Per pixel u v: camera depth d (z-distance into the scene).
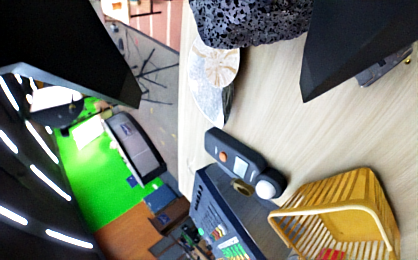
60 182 3.816
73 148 5.522
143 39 2.252
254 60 0.213
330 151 0.185
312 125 0.191
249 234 0.283
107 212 4.253
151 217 4.444
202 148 0.414
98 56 0.060
